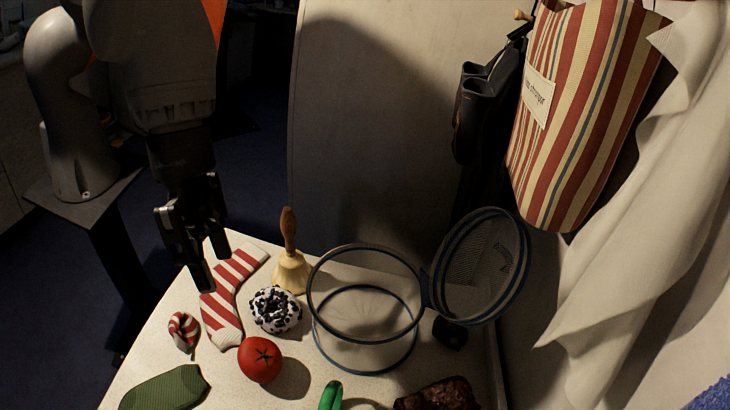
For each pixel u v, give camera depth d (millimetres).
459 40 749
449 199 917
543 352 316
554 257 364
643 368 178
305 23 671
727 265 150
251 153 1877
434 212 928
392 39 724
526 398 311
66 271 396
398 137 821
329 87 741
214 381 212
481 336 462
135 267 491
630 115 254
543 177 280
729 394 71
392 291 480
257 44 3505
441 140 842
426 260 1002
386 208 901
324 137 789
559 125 262
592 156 259
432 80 777
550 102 275
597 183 273
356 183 855
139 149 1292
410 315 453
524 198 305
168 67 177
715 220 170
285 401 246
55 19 182
